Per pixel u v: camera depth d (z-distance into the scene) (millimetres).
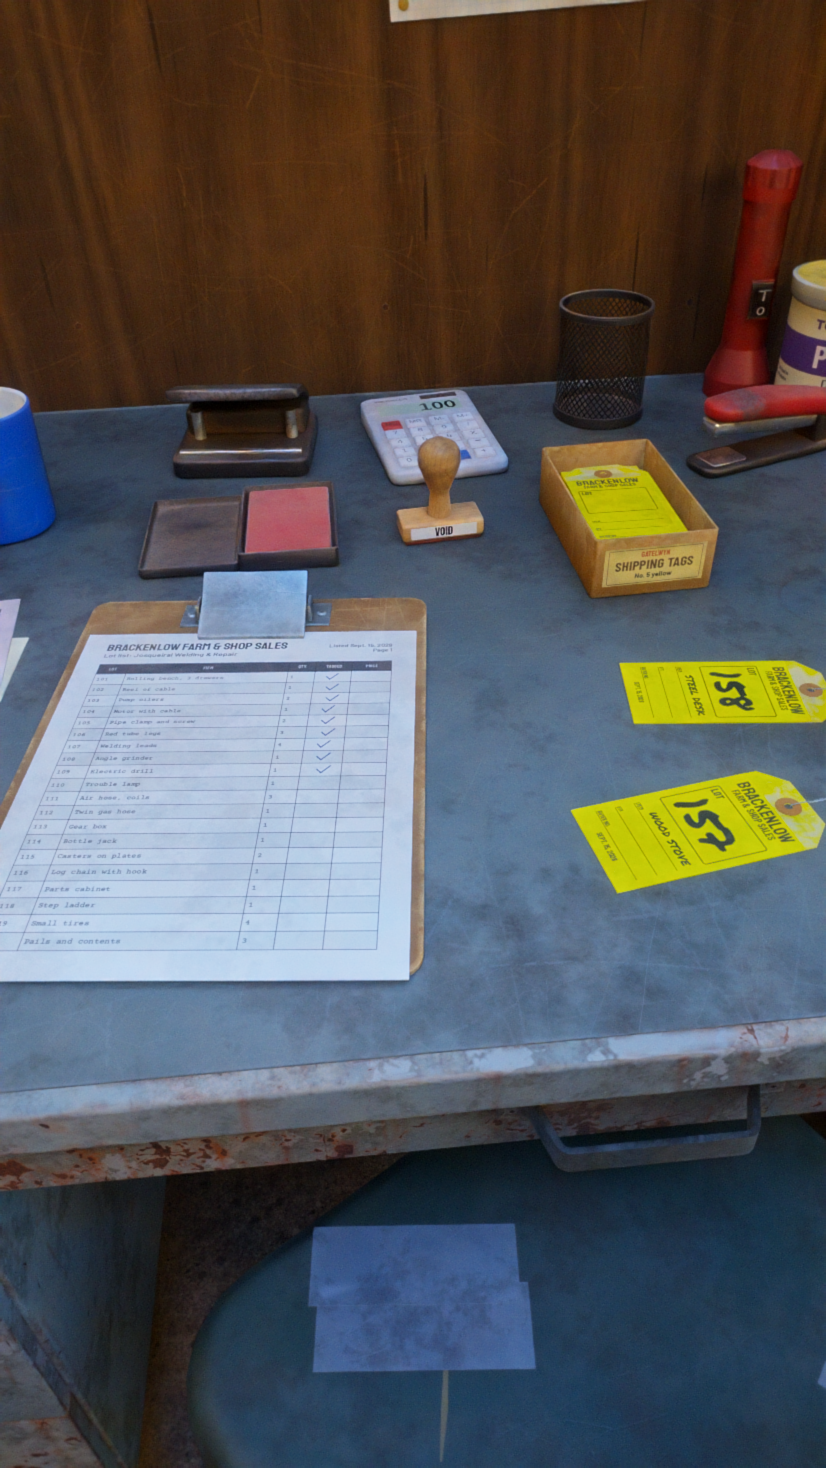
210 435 894
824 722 592
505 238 940
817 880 498
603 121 887
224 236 918
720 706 604
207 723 601
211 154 877
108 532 795
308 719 602
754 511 792
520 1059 428
